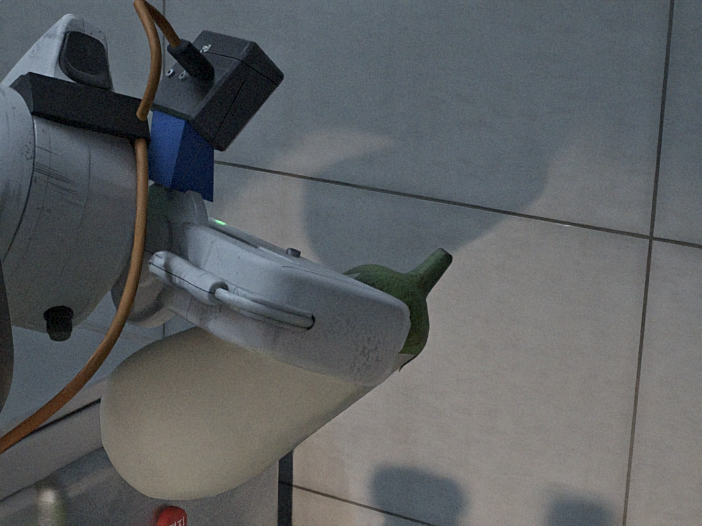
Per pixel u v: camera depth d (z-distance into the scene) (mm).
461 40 1052
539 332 1072
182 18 1168
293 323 562
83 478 947
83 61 623
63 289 577
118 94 600
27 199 556
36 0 1238
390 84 1088
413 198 1100
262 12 1130
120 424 671
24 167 556
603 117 1012
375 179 1113
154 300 628
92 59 627
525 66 1032
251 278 569
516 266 1070
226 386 667
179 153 622
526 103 1038
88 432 964
